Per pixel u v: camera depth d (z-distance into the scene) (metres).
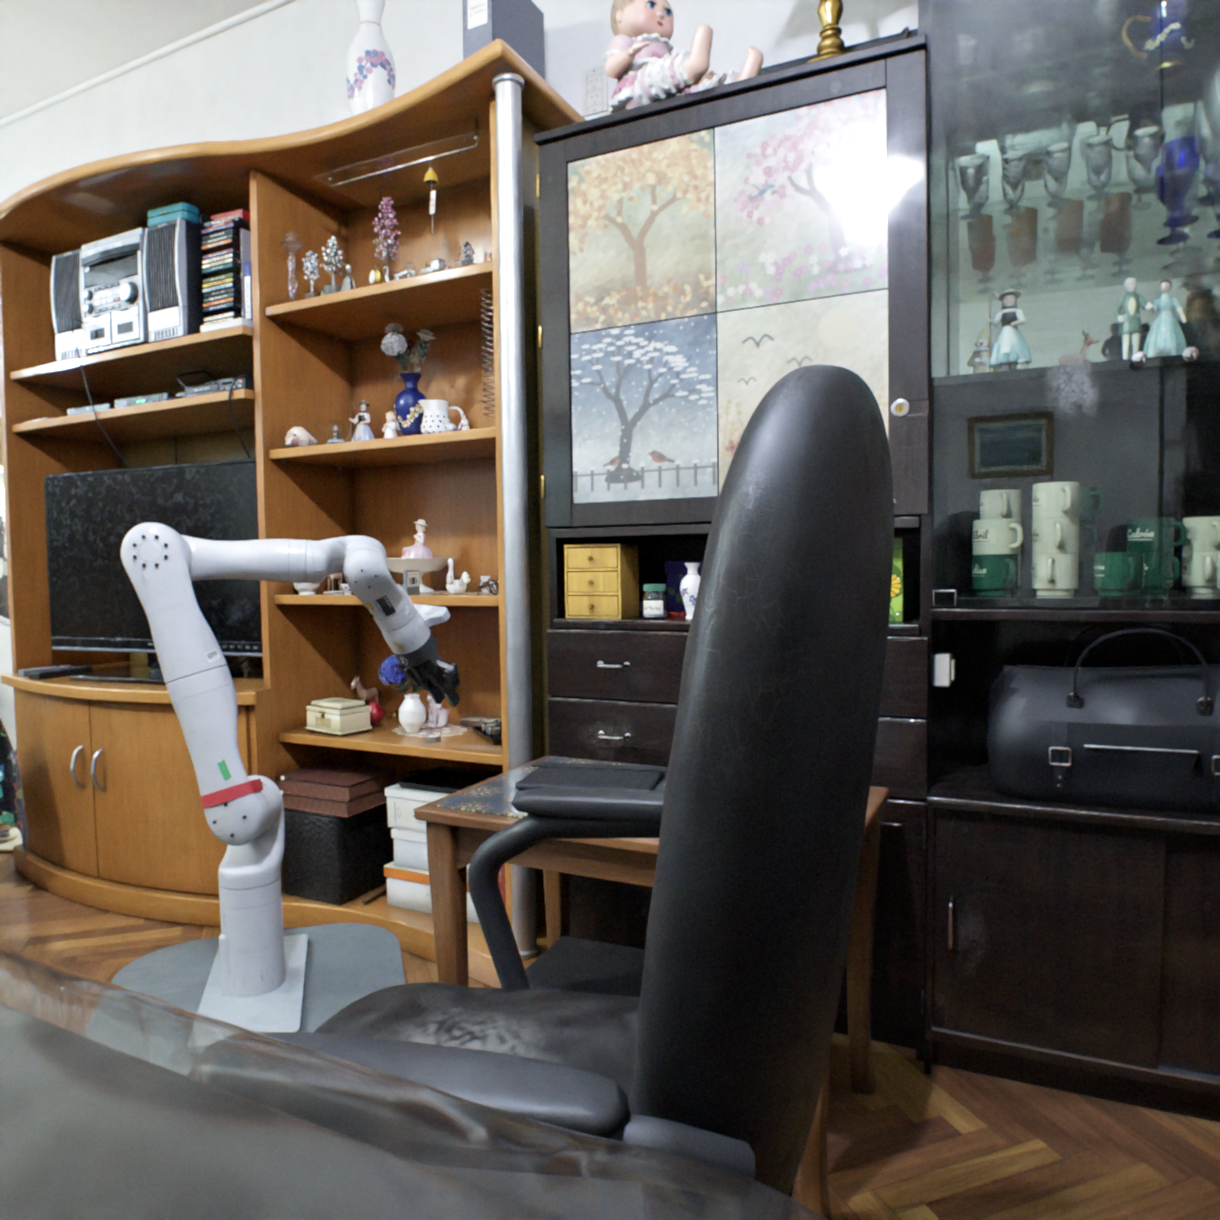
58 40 2.889
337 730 2.314
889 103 1.574
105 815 2.467
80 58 2.999
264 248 2.322
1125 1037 1.467
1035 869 1.518
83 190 2.388
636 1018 0.923
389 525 2.593
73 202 2.464
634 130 1.796
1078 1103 1.512
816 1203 1.220
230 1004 1.306
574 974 1.625
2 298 2.736
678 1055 0.470
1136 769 1.455
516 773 1.702
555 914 1.820
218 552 1.381
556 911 1.819
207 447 2.920
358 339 2.587
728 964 0.463
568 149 1.865
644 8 1.843
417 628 1.499
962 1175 1.341
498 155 1.890
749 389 1.725
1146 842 1.440
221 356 2.533
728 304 1.735
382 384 2.578
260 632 2.455
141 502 2.595
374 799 2.357
